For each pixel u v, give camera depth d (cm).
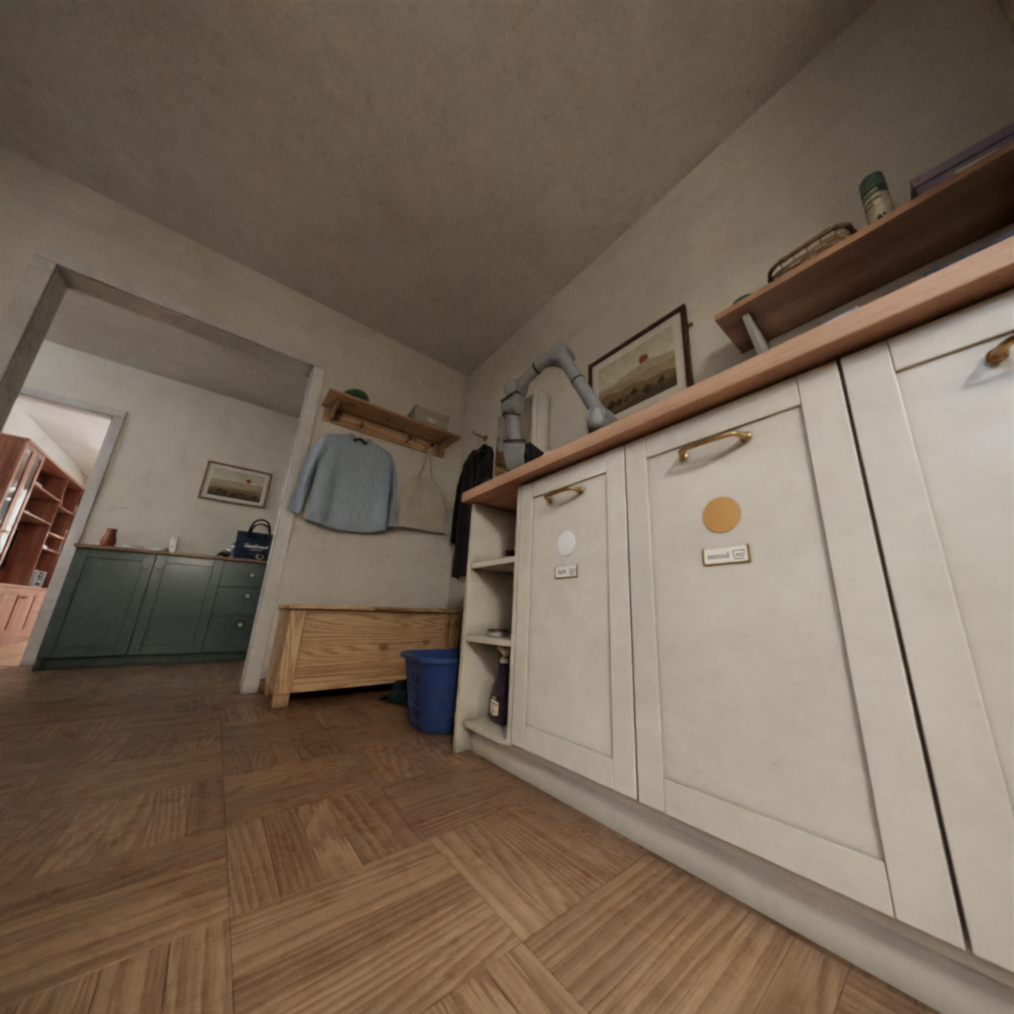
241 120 157.5
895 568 47.5
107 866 61.6
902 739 44.2
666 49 135.2
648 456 80.7
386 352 276.2
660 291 171.9
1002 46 97.2
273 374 327.3
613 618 79.5
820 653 52.1
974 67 100.8
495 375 283.9
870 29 123.3
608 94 147.2
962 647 42.0
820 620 52.8
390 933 50.0
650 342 168.6
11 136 164.7
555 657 91.2
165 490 321.5
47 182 175.4
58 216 175.7
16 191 168.3
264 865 62.7
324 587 221.4
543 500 106.8
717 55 136.3
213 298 210.7
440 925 51.5
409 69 141.6
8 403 162.2
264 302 227.7
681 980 44.5
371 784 93.1
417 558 263.2
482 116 154.5
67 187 179.5
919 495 47.1
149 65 142.2
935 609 44.2
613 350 185.0
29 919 50.9
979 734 40.0
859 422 53.3
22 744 114.2
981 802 39.0
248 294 222.7
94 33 134.5
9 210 165.9
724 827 56.4
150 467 317.9
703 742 61.5
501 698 116.7
